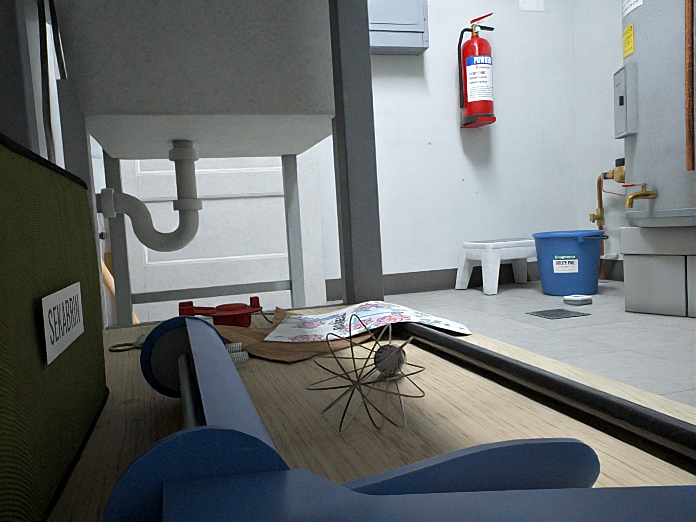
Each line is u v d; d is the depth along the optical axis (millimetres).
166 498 152
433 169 2806
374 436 305
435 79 2789
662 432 263
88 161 835
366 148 794
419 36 2622
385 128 2728
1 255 193
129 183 2264
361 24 784
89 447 317
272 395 390
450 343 457
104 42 819
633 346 1493
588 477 218
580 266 2367
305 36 898
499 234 2924
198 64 857
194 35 852
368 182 797
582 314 1953
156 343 378
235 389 232
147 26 833
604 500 160
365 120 792
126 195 1084
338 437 307
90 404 315
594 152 2895
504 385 382
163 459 163
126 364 512
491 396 361
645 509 156
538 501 158
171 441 163
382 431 312
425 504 153
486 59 2674
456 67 2817
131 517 161
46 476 221
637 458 263
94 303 356
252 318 725
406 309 615
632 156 1913
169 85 849
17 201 217
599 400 302
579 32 2941
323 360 480
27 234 225
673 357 1367
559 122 2993
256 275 2386
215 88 867
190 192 1110
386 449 287
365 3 785
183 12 845
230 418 184
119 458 298
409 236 2786
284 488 160
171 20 841
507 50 2890
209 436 166
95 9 812
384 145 2730
